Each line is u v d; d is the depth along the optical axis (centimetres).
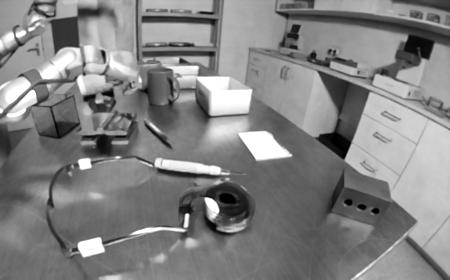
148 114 52.7
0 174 26.0
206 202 24.4
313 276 19.4
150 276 18.3
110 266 18.3
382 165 134.3
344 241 23.5
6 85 24.5
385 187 25.5
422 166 104.6
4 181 24.9
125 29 76.0
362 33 183.2
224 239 23.3
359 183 26.2
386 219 26.6
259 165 37.2
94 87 60.2
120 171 32.0
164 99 58.8
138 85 51.5
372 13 140.5
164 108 57.0
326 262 20.9
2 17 136.3
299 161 39.4
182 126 48.0
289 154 40.7
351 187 25.3
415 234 108.0
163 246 21.6
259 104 66.7
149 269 18.9
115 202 26.2
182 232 23.6
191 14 214.5
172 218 25.3
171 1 224.0
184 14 211.8
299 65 206.1
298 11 235.9
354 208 26.1
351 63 163.8
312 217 27.1
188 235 23.3
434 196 96.4
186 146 40.6
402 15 123.1
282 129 51.5
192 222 25.1
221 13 225.5
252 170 35.7
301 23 264.9
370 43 177.5
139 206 26.3
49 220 16.6
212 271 19.7
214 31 264.3
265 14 275.3
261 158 39.0
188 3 232.7
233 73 307.4
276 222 26.1
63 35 186.7
